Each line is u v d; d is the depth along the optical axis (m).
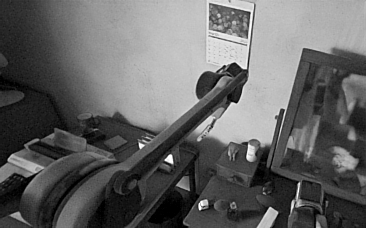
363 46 0.780
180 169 1.179
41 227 0.224
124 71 1.201
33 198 0.227
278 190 1.085
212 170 1.422
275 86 0.972
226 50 0.942
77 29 1.140
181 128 0.301
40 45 1.292
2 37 1.358
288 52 0.873
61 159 0.255
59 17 1.133
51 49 1.282
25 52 1.369
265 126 1.110
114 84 1.281
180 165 1.201
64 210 0.219
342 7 0.736
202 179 1.533
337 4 0.736
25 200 0.228
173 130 0.360
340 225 0.434
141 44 1.069
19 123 1.392
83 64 1.269
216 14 0.872
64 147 1.071
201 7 0.881
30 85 1.549
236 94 0.500
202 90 0.489
